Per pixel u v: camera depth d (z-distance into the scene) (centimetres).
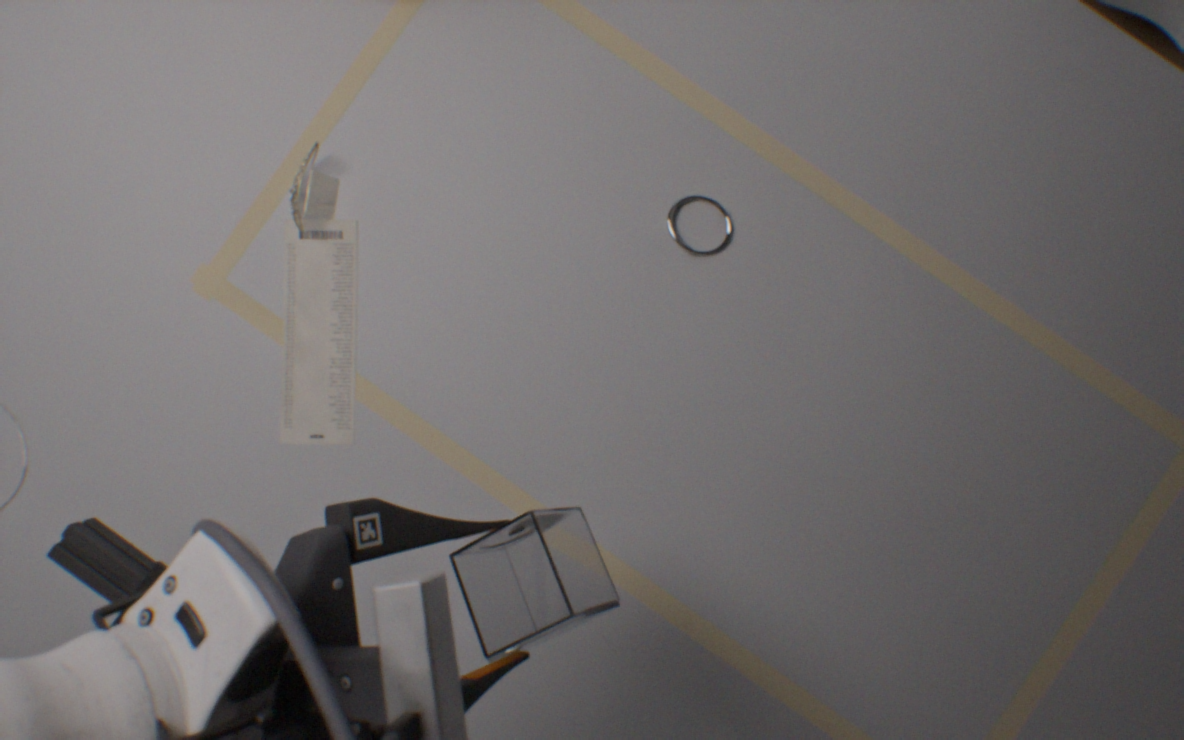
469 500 81.5
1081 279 82.0
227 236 82.5
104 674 31.9
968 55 82.8
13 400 82.1
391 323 82.1
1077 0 83.0
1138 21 95.9
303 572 41.7
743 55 83.0
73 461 81.8
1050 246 82.1
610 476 81.5
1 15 83.5
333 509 45.9
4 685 29.5
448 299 82.2
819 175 82.5
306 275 82.3
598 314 82.1
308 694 37.1
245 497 81.6
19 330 82.3
